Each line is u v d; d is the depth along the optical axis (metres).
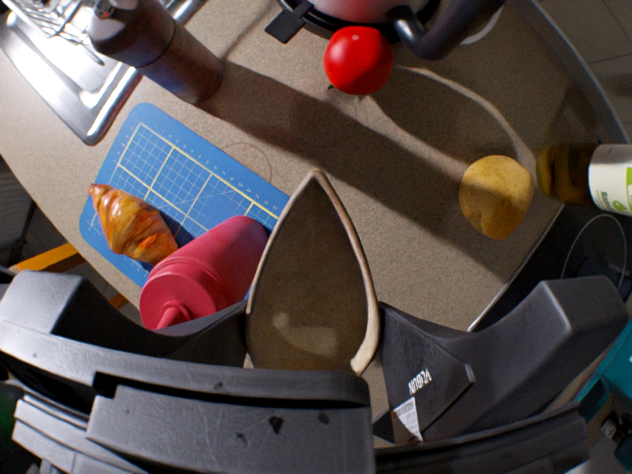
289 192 0.306
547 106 0.291
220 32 0.270
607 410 0.422
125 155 0.289
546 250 0.322
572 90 0.286
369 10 0.219
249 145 0.296
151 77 0.192
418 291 0.331
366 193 0.309
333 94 0.288
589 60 0.238
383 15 0.227
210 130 0.291
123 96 0.276
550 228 0.317
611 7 0.141
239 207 0.305
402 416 0.099
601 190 0.202
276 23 0.235
